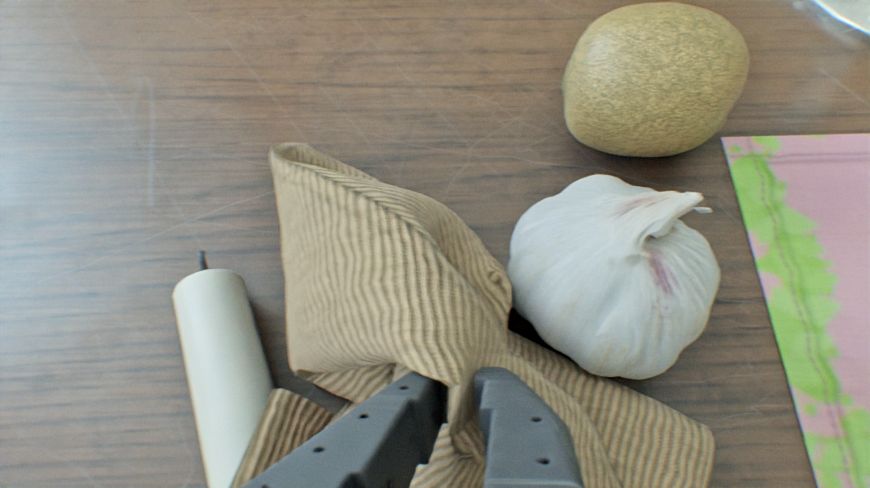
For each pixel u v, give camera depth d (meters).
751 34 0.224
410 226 0.126
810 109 0.207
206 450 0.143
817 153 0.198
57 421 0.164
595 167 0.198
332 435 0.096
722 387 0.164
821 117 0.206
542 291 0.145
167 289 0.181
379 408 0.102
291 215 0.145
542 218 0.149
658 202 0.134
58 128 0.211
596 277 0.136
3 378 0.169
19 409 0.165
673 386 0.164
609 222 0.139
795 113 0.207
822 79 0.213
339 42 0.227
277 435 0.141
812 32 0.224
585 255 0.138
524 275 0.148
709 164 0.198
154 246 0.188
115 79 0.221
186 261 0.185
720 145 0.201
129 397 0.166
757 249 0.182
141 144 0.207
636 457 0.145
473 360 0.117
